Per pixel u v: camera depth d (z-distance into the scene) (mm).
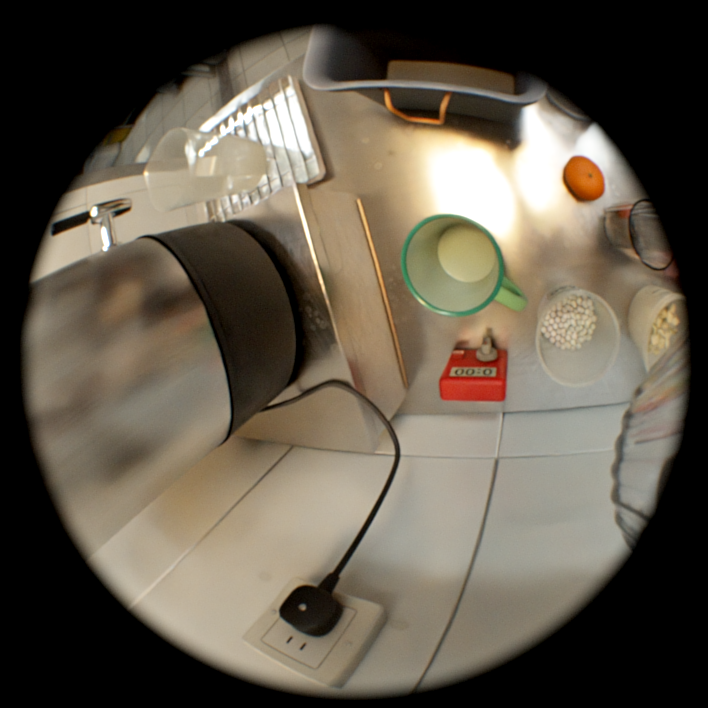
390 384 399
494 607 156
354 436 352
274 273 281
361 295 349
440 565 217
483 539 227
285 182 385
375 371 366
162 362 177
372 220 364
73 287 133
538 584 157
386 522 286
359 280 348
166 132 1410
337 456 421
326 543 277
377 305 382
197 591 221
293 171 372
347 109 302
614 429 269
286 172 364
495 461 319
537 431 335
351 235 339
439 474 331
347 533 284
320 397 350
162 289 186
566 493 230
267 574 245
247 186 399
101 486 129
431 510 284
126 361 153
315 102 311
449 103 219
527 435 336
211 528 323
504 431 361
